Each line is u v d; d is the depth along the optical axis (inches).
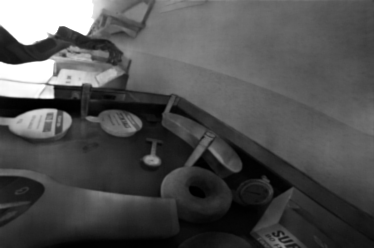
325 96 9.66
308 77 10.44
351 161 8.42
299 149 11.45
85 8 146.52
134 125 11.07
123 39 44.45
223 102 17.09
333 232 4.35
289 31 10.71
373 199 7.72
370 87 7.54
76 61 28.27
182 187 6.27
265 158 13.78
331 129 9.51
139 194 6.35
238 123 15.85
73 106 10.86
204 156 10.98
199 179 7.50
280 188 10.21
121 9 45.84
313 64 9.93
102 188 5.84
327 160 9.70
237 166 9.68
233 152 11.19
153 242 4.27
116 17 26.35
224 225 6.01
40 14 152.68
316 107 10.28
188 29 20.48
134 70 35.70
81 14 175.85
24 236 2.29
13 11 147.37
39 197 2.83
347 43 8.09
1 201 2.61
